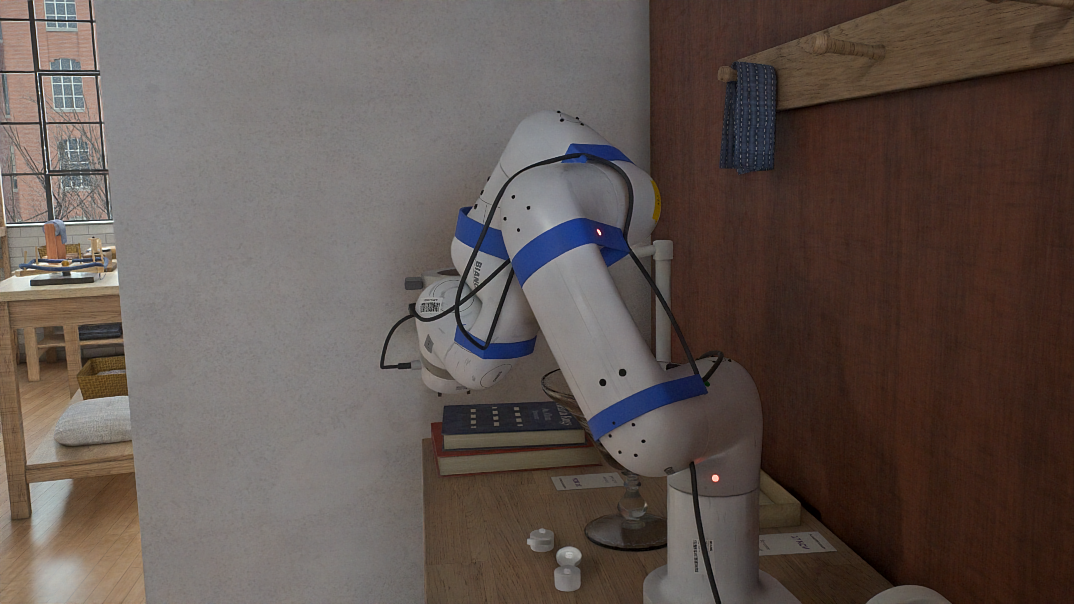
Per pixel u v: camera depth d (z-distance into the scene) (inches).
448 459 54.93
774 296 53.20
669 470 28.46
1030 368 30.97
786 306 51.51
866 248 42.01
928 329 37.13
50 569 120.30
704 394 29.26
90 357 263.05
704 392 28.98
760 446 31.75
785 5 49.95
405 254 74.56
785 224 51.17
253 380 72.16
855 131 42.60
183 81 67.94
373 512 76.44
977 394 34.01
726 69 49.29
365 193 72.98
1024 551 31.68
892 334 39.99
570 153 32.41
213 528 72.64
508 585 40.43
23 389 224.88
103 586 114.90
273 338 72.22
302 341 72.93
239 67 68.99
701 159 65.77
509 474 55.18
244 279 71.00
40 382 232.25
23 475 137.82
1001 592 33.06
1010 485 32.30
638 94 78.95
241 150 69.76
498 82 75.12
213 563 72.98
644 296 81.50
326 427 74.37
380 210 73.51
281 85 70.05
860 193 42.36
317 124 71.21
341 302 73.48
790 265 50.71
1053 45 28.12
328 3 70.35
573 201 29.57
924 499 37.95
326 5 70.32
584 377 28.77
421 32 72.74
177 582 72.32
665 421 27.83
